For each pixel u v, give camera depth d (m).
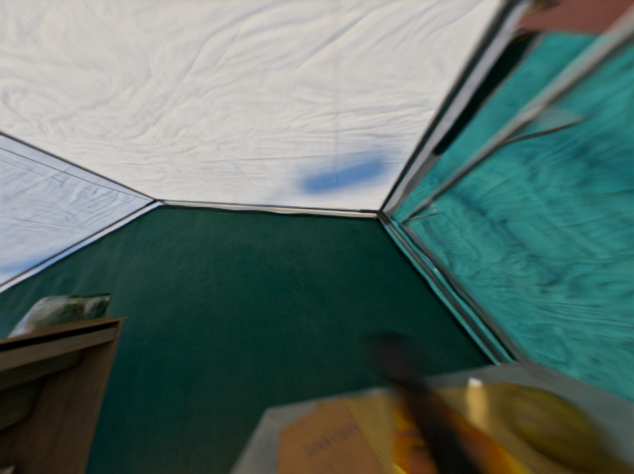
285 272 1.192
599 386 0.465
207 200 1.657
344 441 0.248
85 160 1.222
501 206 0.484
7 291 1.673
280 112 0.565
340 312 0.972
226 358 0.981
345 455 0.228
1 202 1.243
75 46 0.475
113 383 1.035
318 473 0.215
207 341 1.054
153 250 1.565
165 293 1.302
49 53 0.504
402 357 0.080
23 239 1.497
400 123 0.549
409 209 0.916
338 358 0.867
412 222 0.953
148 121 0.700
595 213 0.342
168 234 1.638
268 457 0.259
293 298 1.081
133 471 0.802
